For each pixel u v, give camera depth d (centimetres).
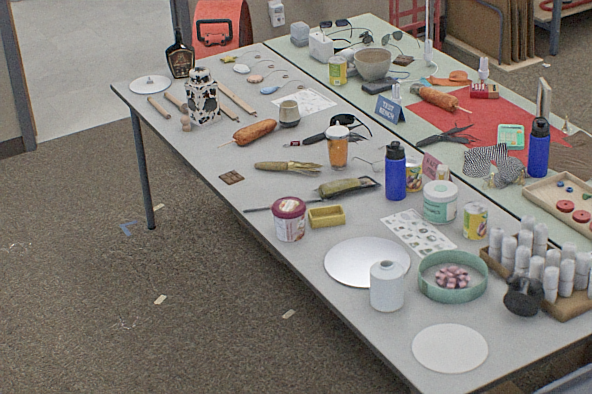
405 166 344.5
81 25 704.6
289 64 450.5
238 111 413.9
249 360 396.0
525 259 301.0
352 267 316.4
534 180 356.5
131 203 499.8
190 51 438.1
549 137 350.5
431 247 325.0
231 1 519.3
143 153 457.7
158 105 417.5
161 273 448.4
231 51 466.1
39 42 682.7
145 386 386.3
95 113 586.4
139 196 505.1
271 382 384.6
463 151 376.5
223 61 457.1
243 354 399.2
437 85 424.9
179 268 450.9
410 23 647.3
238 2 517.1
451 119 398.2
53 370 396.8
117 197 505.4
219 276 444.2
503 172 359.6
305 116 407.0
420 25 612.6
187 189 508.3
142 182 465.0
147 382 388.2
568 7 630.6
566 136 382.0
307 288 433.5
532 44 609.6
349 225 338.3
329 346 400.6
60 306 431.8
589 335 285.2
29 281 448.4
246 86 433.6
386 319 295.4
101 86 617.3
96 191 511.4
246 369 391.6
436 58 448.0
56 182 521.3
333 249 325.2
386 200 350.4
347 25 484.4
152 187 511.8
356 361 392.2
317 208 341.6
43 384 390.2
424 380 272.6
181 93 431.1
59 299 436.0
